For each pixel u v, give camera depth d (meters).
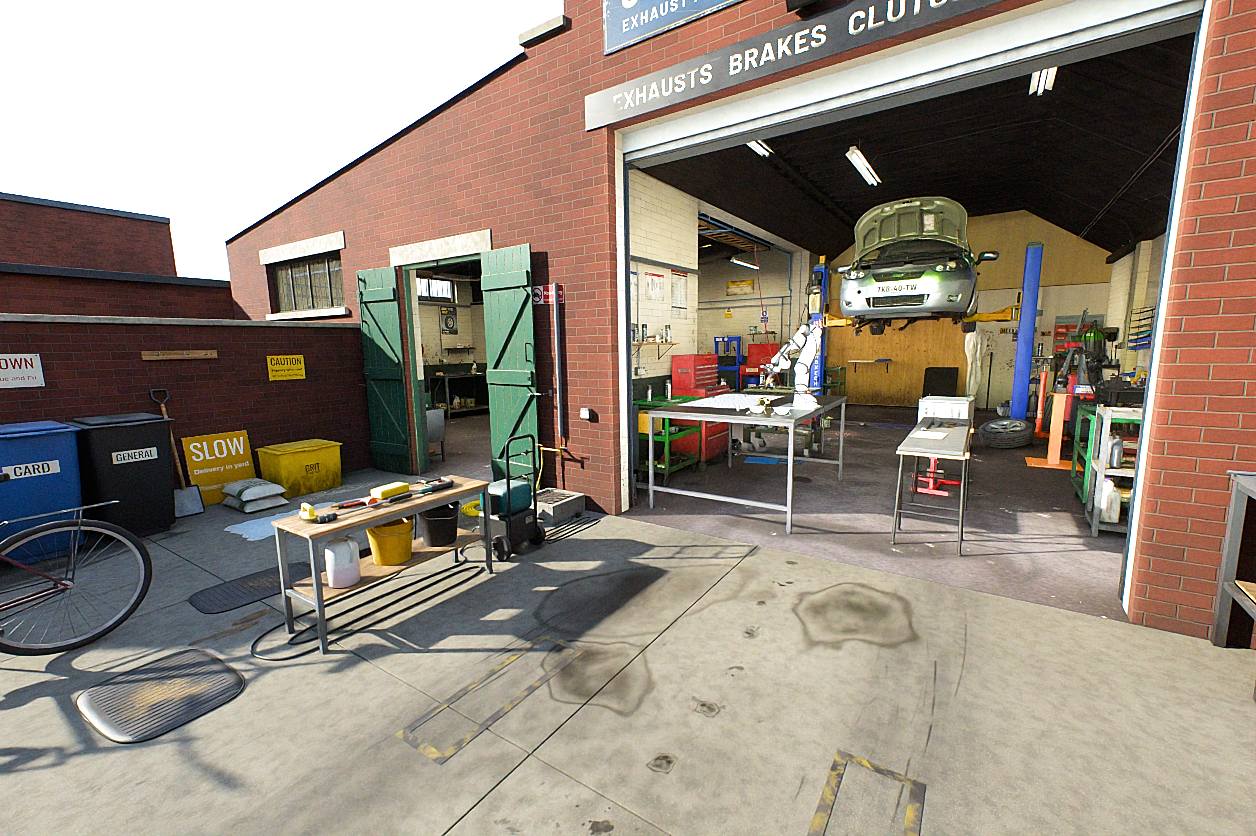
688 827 1.670
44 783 1.917
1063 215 9.001
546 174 4.591
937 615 2.909
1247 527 2.542
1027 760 1.921
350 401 6.447
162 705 2.295
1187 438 2.610
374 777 1.888
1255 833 1.653
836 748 1.980
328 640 2.769
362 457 6.619
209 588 3.393
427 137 5.377
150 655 2.681
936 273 6.846
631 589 3.262
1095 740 2.015
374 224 6.068
